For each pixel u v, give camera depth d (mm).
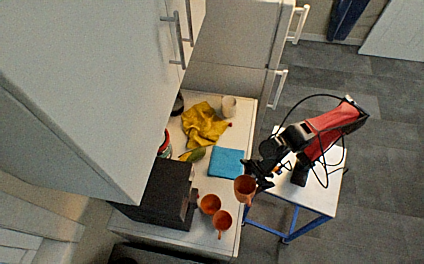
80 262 932
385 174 2118
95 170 425
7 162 483
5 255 690
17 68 230
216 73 1394
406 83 2632
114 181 459
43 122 291
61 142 333
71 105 311
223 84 1461
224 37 1177
